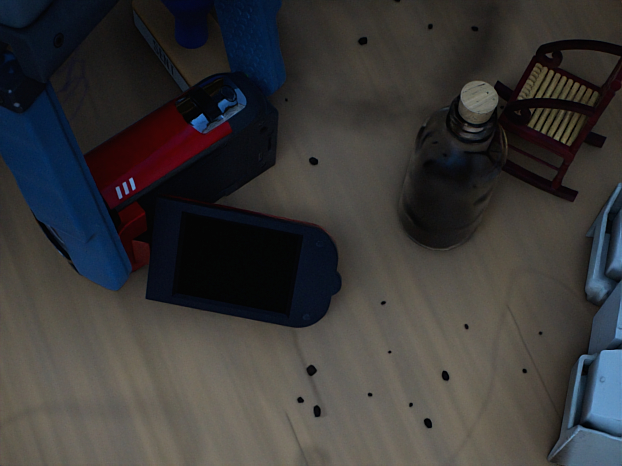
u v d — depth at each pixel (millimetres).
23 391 512
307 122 567
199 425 515
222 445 514
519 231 560
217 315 532
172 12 520
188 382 521
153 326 527
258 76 518
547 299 550
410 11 592
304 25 583
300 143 563
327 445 518
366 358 533
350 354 532
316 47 580
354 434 521
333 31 584
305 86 573
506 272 553
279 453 515
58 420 510
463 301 546
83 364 519
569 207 566
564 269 556
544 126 534
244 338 530
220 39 553
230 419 518
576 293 553
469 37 590
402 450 521
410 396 529
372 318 539
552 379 538
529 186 568
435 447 523
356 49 582
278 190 554
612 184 573
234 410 519
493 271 552
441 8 594
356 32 585
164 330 527
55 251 534
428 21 591
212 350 527
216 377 523
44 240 535
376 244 550
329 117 569
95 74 563
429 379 532
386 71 580
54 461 504
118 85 563
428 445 523
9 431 506
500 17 596
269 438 517
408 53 584
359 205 556
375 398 527
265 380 525
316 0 588
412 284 546
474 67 585
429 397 530
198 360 524
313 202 554
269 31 492
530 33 595
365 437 521
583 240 562
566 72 543
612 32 600
